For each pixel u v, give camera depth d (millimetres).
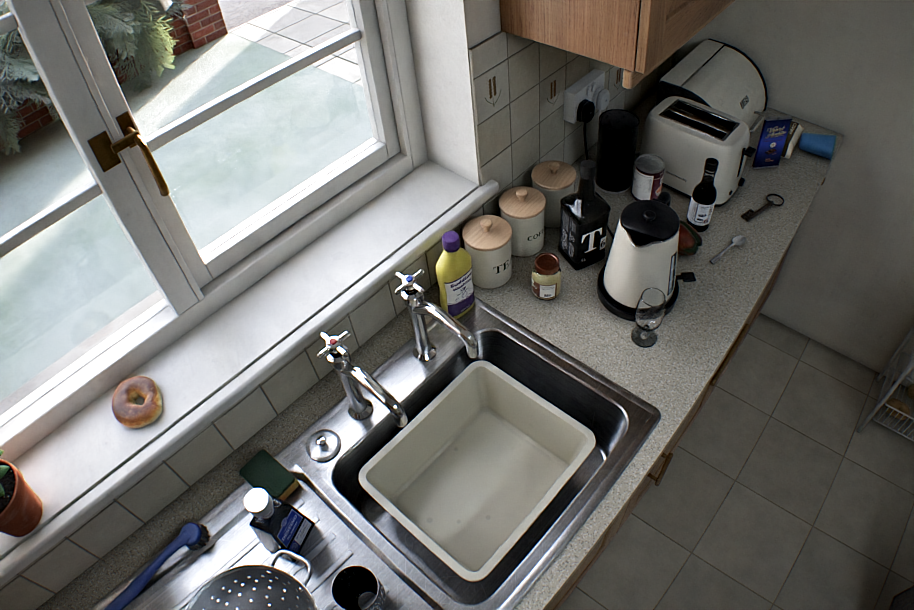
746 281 1254
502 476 1143
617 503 920
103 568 870
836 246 1841
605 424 1124
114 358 976
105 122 806
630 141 1423
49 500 805
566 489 1110
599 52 1028
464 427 1237
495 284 1310
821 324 2044
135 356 1000
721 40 1775
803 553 1510
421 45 1206
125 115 846
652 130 1461
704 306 1217
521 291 1307
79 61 741
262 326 1073
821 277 1947
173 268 998
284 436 1076
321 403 1129
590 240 1287
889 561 1421
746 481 1729
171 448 899
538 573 841
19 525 731
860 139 1597
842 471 1686
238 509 961
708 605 1451
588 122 1612
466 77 1164
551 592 819
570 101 1445
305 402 1133
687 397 1057
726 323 1176
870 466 1676
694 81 1588
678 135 1405
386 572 870
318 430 1080
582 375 1122
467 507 1098
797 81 1659
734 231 1377
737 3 1668
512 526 1059
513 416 1209
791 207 1417
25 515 740
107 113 803
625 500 922
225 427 1011
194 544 885
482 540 1043
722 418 1920
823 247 1882
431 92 1271
